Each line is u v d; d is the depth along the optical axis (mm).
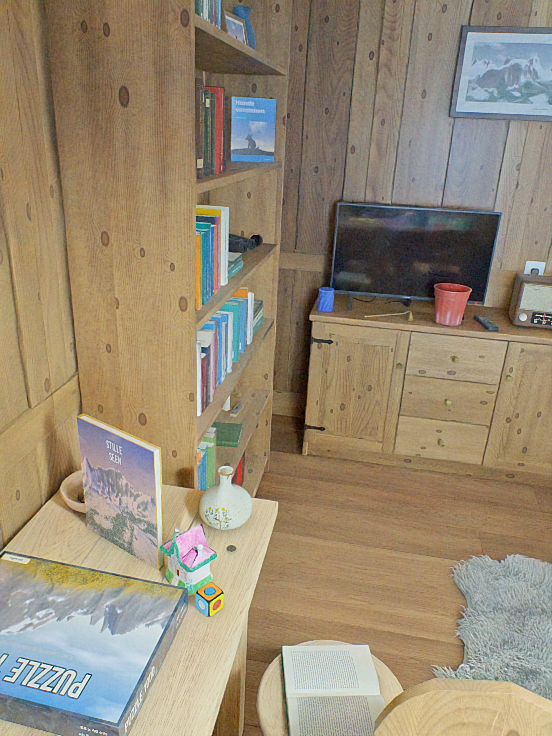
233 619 1044
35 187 1182
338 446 2882
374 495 2665
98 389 1449
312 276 3034
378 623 1971
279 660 1286
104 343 1396
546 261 2804
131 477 1104
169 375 1396
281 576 2156
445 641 1915
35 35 1140
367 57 2611
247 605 1087
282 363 3252
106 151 1221
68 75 1177
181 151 1193
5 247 1123
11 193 1108
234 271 1855
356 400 2772
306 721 1127
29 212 1171
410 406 2731
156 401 1431
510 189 2698
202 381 1616
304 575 2166
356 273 2746
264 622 1952
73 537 1227
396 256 2692
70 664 880
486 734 799
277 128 2207
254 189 2308
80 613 972
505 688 787
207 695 902
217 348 1756
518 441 2700
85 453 1172
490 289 2884
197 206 1667
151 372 1402
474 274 2676
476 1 2459
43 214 1221
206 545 1110
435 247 2653
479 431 2714
